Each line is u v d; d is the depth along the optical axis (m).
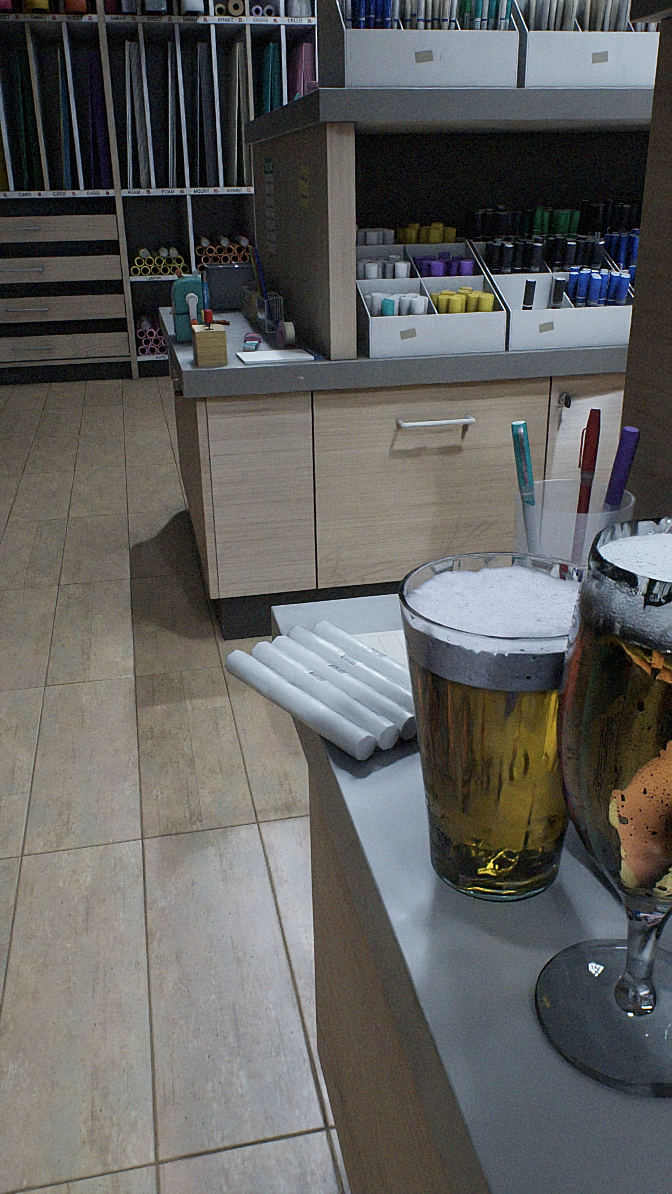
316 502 1.890
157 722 1.689
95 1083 1.011
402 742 0.565
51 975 1.151
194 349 1.780
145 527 2.658
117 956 1.177
